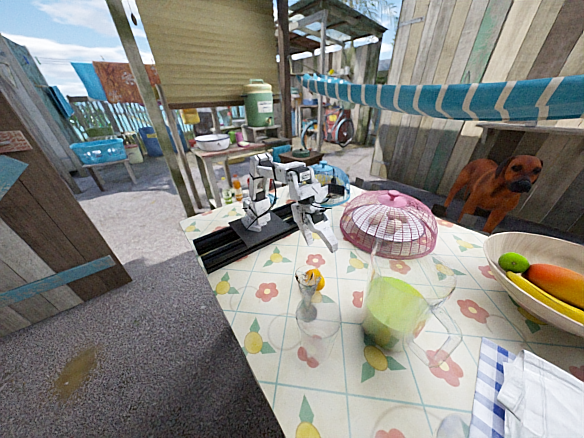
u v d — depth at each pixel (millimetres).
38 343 1127
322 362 359
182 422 839
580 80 707
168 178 3351
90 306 1319
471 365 350
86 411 876
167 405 887
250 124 1967
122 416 860
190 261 1656
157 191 2898
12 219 984
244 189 2332
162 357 1051
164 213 2348
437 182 2505
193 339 1125
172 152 1885
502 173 1298
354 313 437
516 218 2080
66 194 1066
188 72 1679
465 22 1862
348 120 4661
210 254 552
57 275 1166
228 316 440
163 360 1039
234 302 468
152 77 2718
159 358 1047
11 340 1144
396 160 2818
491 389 320
